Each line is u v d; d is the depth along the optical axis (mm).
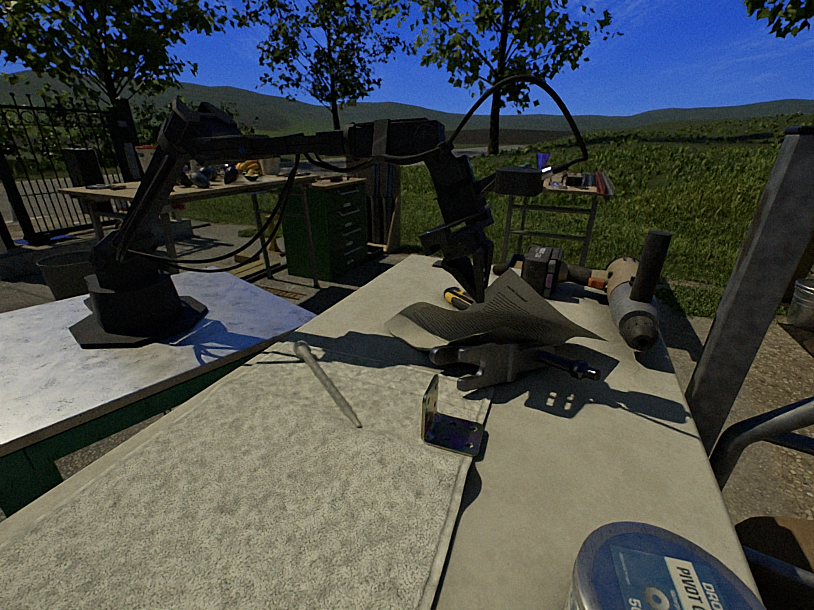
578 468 378
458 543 306
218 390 470
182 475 358
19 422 463
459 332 627
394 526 314
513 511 333
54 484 855
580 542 309
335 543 301
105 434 510
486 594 273
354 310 714
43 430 455
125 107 3655
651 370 541
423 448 378
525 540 310
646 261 568
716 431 586
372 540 303
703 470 378
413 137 434
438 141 428
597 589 210
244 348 631
